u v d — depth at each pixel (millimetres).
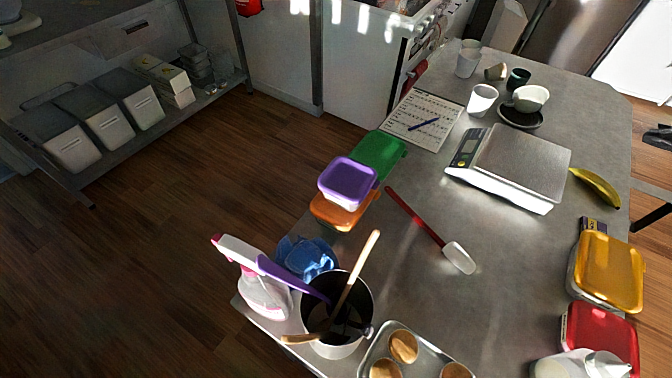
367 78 1977
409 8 1661
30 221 1766
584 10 2457
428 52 2146
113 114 1754
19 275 1571
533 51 2849
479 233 779
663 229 1871
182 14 2333
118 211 1826
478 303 670
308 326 622
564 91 1183
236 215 1835
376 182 708
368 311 548
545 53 2800
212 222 1800
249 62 2440
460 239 767
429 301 669
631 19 2397
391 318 645
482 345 618
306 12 1829
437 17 1933
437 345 615
